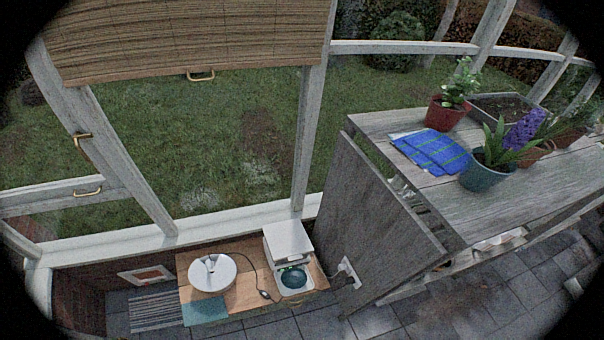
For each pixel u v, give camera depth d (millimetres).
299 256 1107
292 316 1565
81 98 601
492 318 1587
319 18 601
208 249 1413
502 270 1869
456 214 567
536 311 1608
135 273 1421
